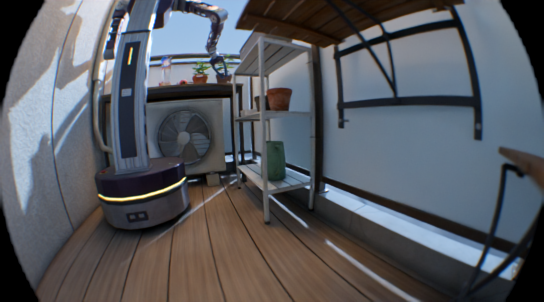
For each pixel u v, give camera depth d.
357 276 0.361
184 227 0.638
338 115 0.579
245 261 0.467
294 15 0.353
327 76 0.648
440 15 0.168
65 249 0.227
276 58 0.787
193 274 0.387
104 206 0.475
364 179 0.543
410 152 0.376
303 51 0.694
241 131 1.211
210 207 0.847
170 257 0.448
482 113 0.157
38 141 0.178
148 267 0.367
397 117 0.402
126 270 0.318
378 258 0.410
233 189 1.120
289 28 0.407
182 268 0.402
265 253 0.508
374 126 0.485
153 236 0.536
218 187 1.158
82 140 0.556
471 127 0.195
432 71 0.266
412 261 0.319
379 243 0.446
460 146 0.231
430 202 0.315
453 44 0.177
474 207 0.183
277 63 0.862
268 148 0.768
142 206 0.529
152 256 0.423
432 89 0.281
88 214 0.532
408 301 0.214
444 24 0.156
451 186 0.257
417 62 0.299
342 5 0.282
